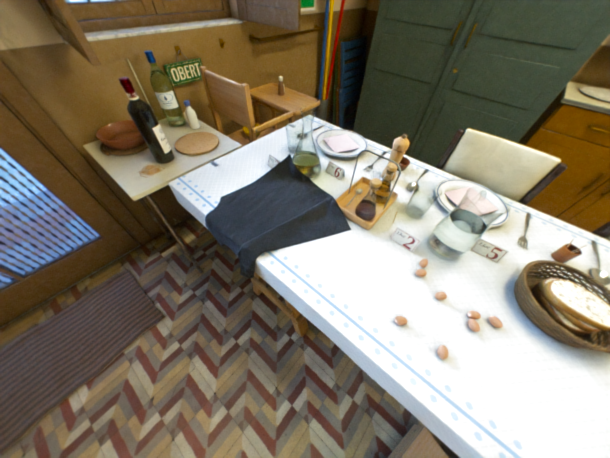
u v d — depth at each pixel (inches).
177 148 38.36
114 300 49.08
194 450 34.86
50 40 31.40
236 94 40.70
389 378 17.76
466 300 21.81
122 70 38.63
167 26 41.36
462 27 50.79
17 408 36.99
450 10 50.39
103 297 49.42
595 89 52.52
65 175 40.14
